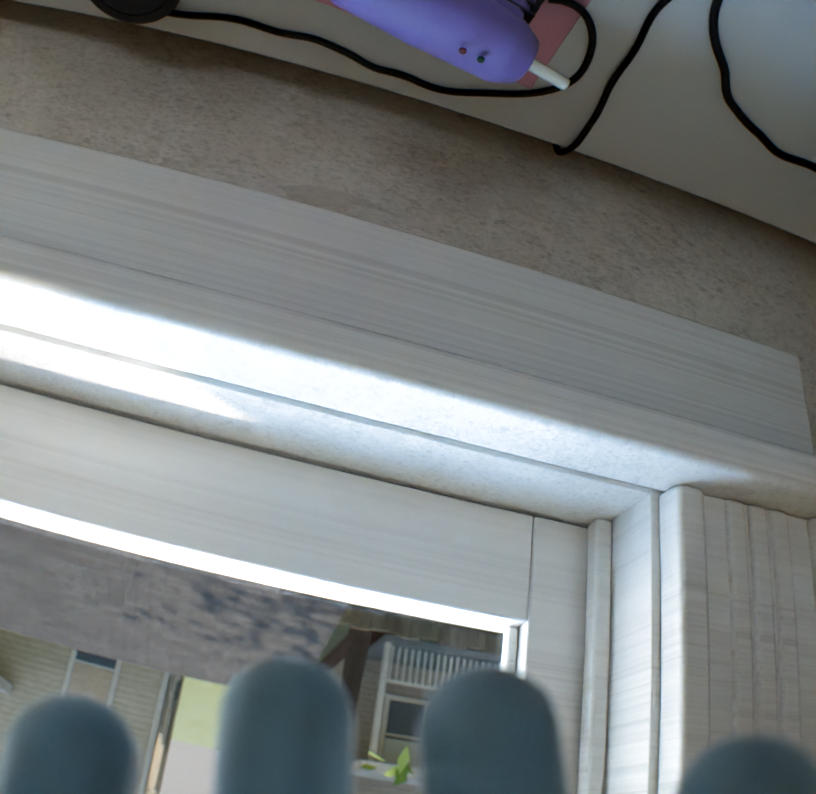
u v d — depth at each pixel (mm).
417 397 387
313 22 471
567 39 459
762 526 432
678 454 406
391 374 378
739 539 423
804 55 435
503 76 371
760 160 513
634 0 428
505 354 442
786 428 478
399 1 339
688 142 512
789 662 392
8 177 409
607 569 464
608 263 530
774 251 597
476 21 347
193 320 362
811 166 502
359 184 502
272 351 370
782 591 414
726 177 532
